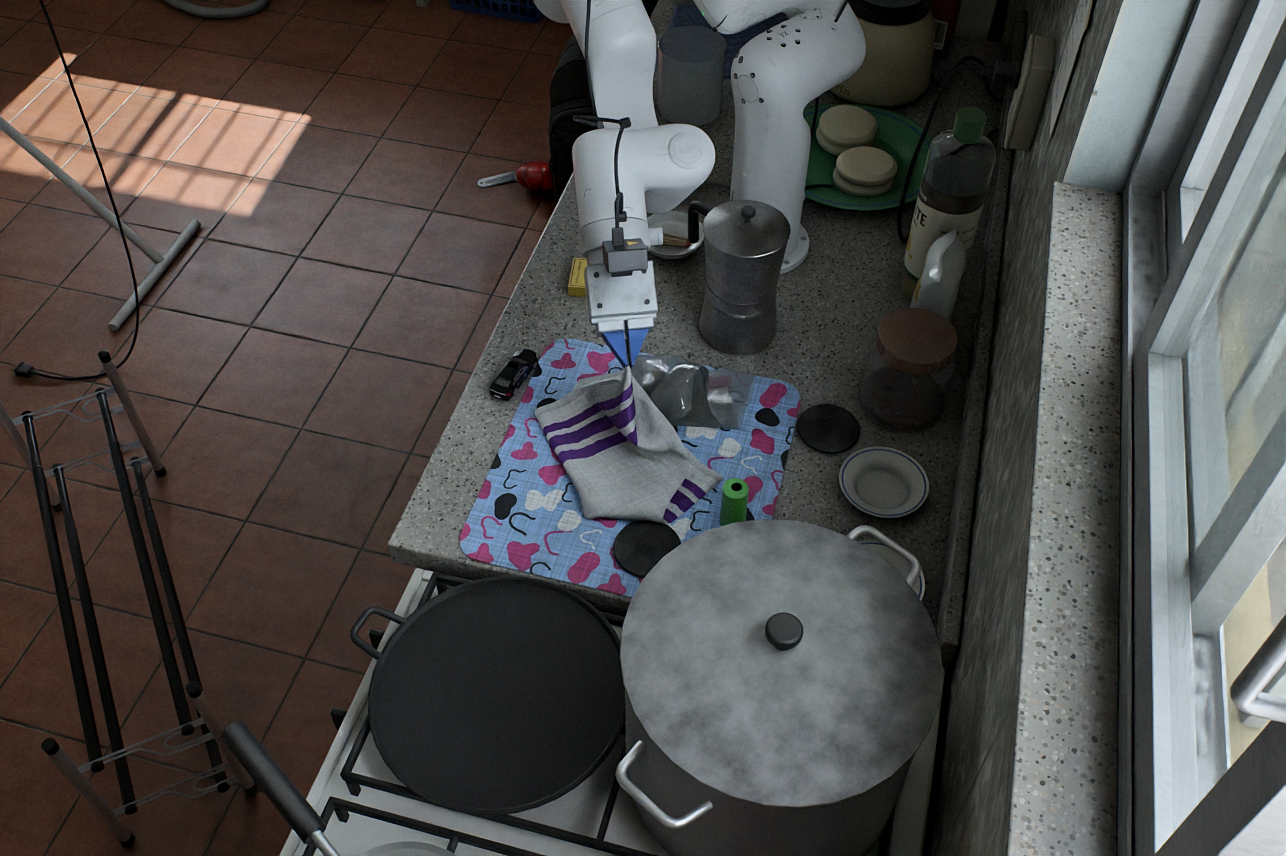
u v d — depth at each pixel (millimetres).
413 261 2887
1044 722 738
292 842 1083
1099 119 1038
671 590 980
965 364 1458
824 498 1322
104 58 3454
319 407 2575
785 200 1490
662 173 1286
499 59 3465
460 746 1104
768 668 926
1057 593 800
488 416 1398
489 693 1140
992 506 1115
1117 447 884
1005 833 743
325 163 3137
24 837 1954
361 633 2209
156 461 2411
